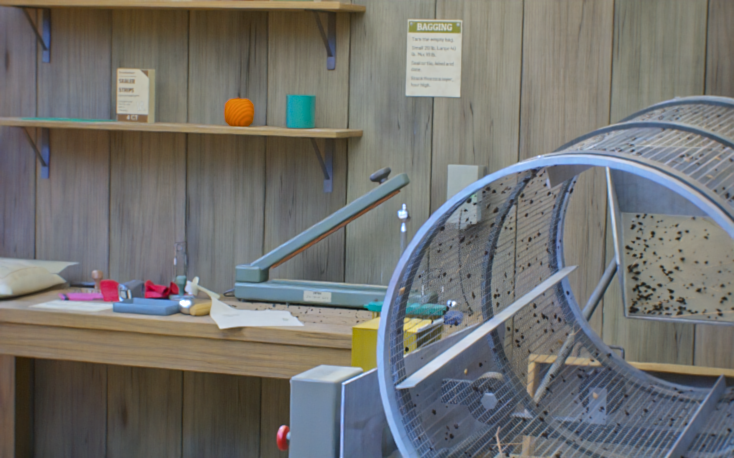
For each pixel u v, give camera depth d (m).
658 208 4.252
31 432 5.445
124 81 5.109
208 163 5.184
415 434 2.817
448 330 4.546
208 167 5.184
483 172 4.878
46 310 4.728
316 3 4.804
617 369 3.780
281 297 4.948
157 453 5.308
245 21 5.112
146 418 5.312
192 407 5.259
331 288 4.906
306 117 4.934
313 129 4.928
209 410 5.241
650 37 4.733
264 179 5.131
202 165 5.190
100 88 5.281
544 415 3.310
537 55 4.838
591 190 4.816
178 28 5.183
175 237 5.236
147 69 5.226
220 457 5.241
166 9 5.172
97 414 5.365
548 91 4.835
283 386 5.157
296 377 2.932
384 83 4.988
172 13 5.186
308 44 5.054
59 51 5.317
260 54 5.105
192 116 5.189
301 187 5.093
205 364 4.589
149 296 4.965
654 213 4.260
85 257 5.339
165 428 5.293
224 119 5.157
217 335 4.561
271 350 4.525
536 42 4.836
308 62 5.058
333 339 4.456
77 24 5.290
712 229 4.145
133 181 5.268
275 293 4.953
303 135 4.844
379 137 5.004
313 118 4.953
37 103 5.354
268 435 5.184
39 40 5.291
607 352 3.840
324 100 5.050
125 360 4.665
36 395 5.430
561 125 4.830
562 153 2.674
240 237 5.167
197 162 5.195
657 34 4.726
